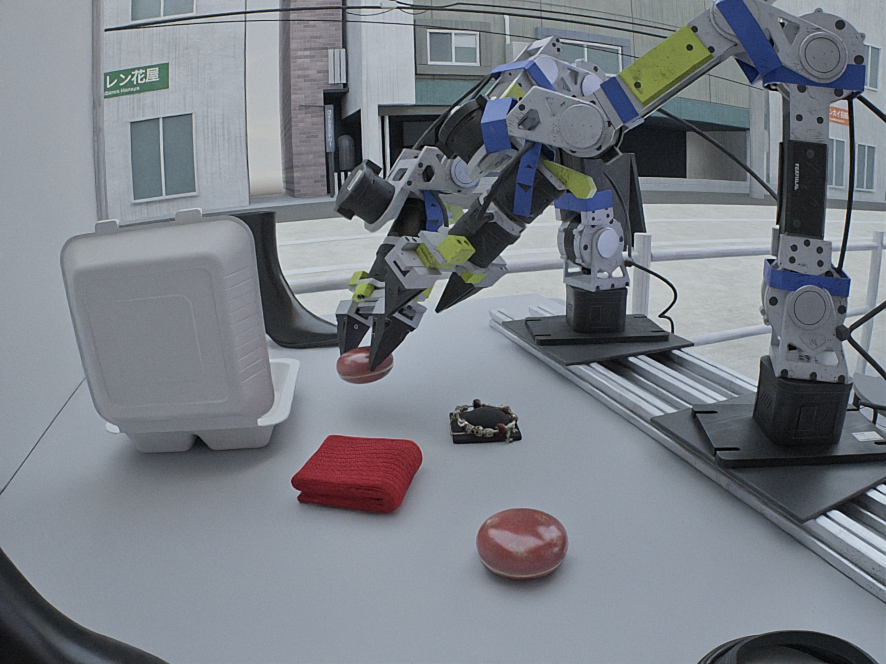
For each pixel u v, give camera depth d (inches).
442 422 27.38
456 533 18.85
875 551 13.56
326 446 22.47
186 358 20.36
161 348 20.03
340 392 31.31
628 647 13.24
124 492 20.75
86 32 33.55
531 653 13.40
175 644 13.16
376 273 27.52
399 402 29.83
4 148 22.23
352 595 15.82
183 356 20.31
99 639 10.55
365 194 26.47
